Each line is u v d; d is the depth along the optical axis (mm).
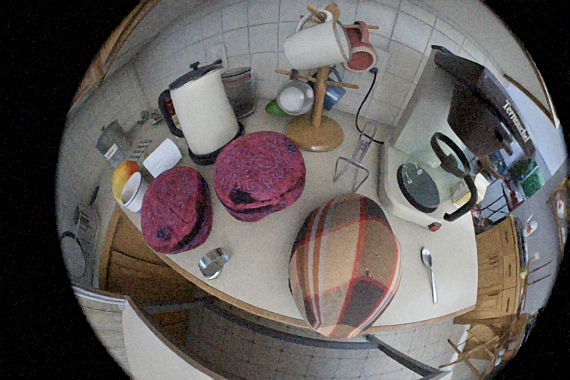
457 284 219
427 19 116
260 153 230
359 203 209
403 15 143
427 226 282
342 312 122
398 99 392
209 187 296
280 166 241
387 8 142
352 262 140
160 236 163
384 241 157
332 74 385
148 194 163
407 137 311
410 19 145
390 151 348
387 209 301
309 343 606
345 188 327
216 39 267
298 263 171
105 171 258
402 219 302
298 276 162
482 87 55
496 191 1960
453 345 488
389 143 365
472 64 51
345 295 127
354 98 442
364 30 152
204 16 158
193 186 222
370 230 162
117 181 165
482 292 567
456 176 181
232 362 549
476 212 1111
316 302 135
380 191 314
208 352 542
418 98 227
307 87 272
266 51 334
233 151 228
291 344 731
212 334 655
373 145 415
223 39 273
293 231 270
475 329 497
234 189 217
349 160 251
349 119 472
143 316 147
